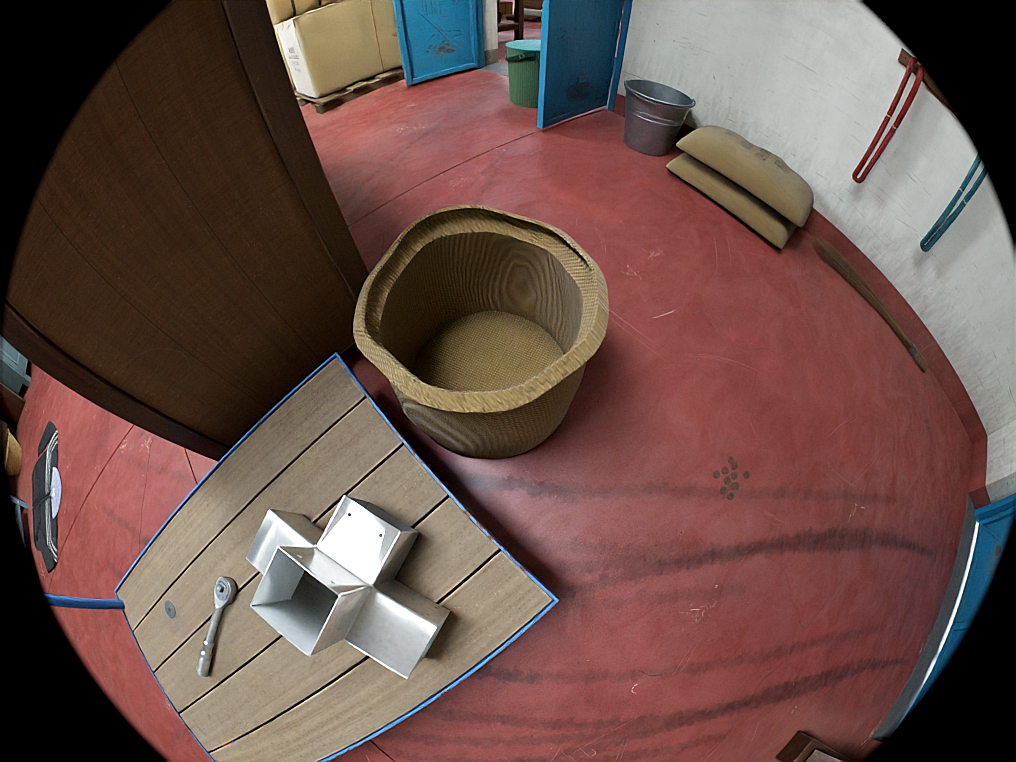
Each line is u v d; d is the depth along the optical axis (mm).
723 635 576
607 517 705
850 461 730
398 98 1580
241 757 257
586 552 675
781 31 576
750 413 798
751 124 1008
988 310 461
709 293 954
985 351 532
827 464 731
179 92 179
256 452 540
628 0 876
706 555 660
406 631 358
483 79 1679
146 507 649
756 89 866
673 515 702
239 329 505
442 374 816
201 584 423
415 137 1327
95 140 118
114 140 145
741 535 673
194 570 433
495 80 1666
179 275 349
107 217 198
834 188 902
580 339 517
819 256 1077
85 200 153
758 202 1009
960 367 699
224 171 311
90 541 548
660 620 605
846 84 545
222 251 390
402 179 1175
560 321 769
